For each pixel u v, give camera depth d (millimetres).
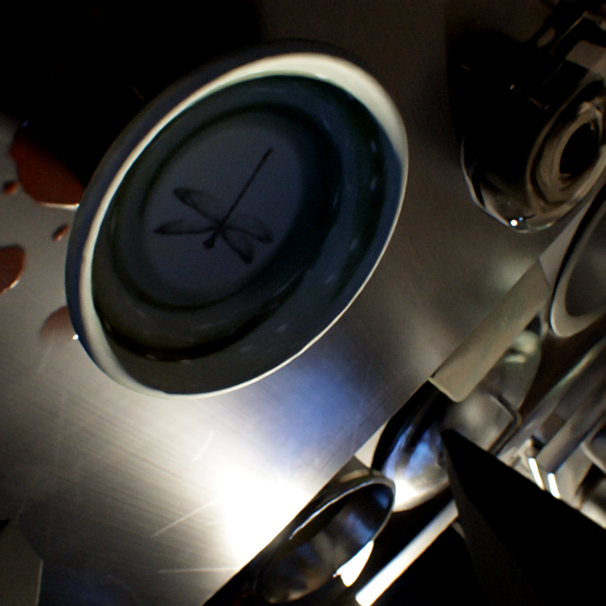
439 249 266
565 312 567
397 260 252
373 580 657
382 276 252
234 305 194
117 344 162
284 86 159
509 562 61
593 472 890
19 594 90
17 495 196
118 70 143
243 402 241
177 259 173
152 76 150
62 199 152
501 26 214
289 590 420
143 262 166
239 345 196
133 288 167
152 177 153
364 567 615
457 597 3298
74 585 240
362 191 193
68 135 144
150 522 247
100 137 149
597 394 775
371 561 617
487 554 70
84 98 141
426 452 514
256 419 252
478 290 306
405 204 236
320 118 173
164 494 243
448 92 217
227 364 192
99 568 244
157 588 278
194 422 230
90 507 221
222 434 244
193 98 131
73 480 208
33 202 148
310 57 143
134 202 154
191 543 274
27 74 130
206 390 185
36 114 137
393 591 3686
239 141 164
